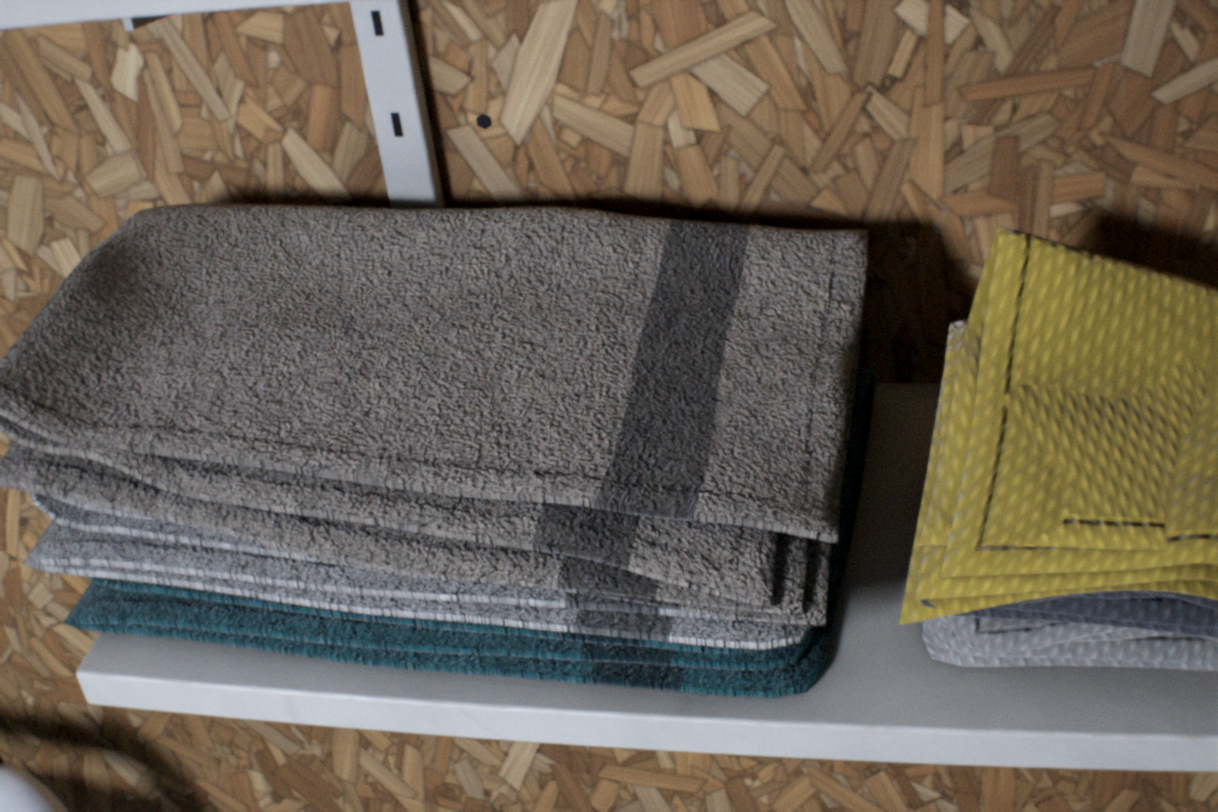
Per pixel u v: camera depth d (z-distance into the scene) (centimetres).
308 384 66.9
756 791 99.2
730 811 100.7
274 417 65.7
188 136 80.9
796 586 60.6
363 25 74.2
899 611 66.2
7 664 106.9
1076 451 63.6
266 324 69.8
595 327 68.9
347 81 77.5
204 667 68.0
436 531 61.9
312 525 63.3
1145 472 62.1
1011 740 60.2
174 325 70.5
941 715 61.2
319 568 65.4
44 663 106.0
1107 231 74.2
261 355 68.2
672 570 60.4
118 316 69.8
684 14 72.4
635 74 74.5
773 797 99.3
